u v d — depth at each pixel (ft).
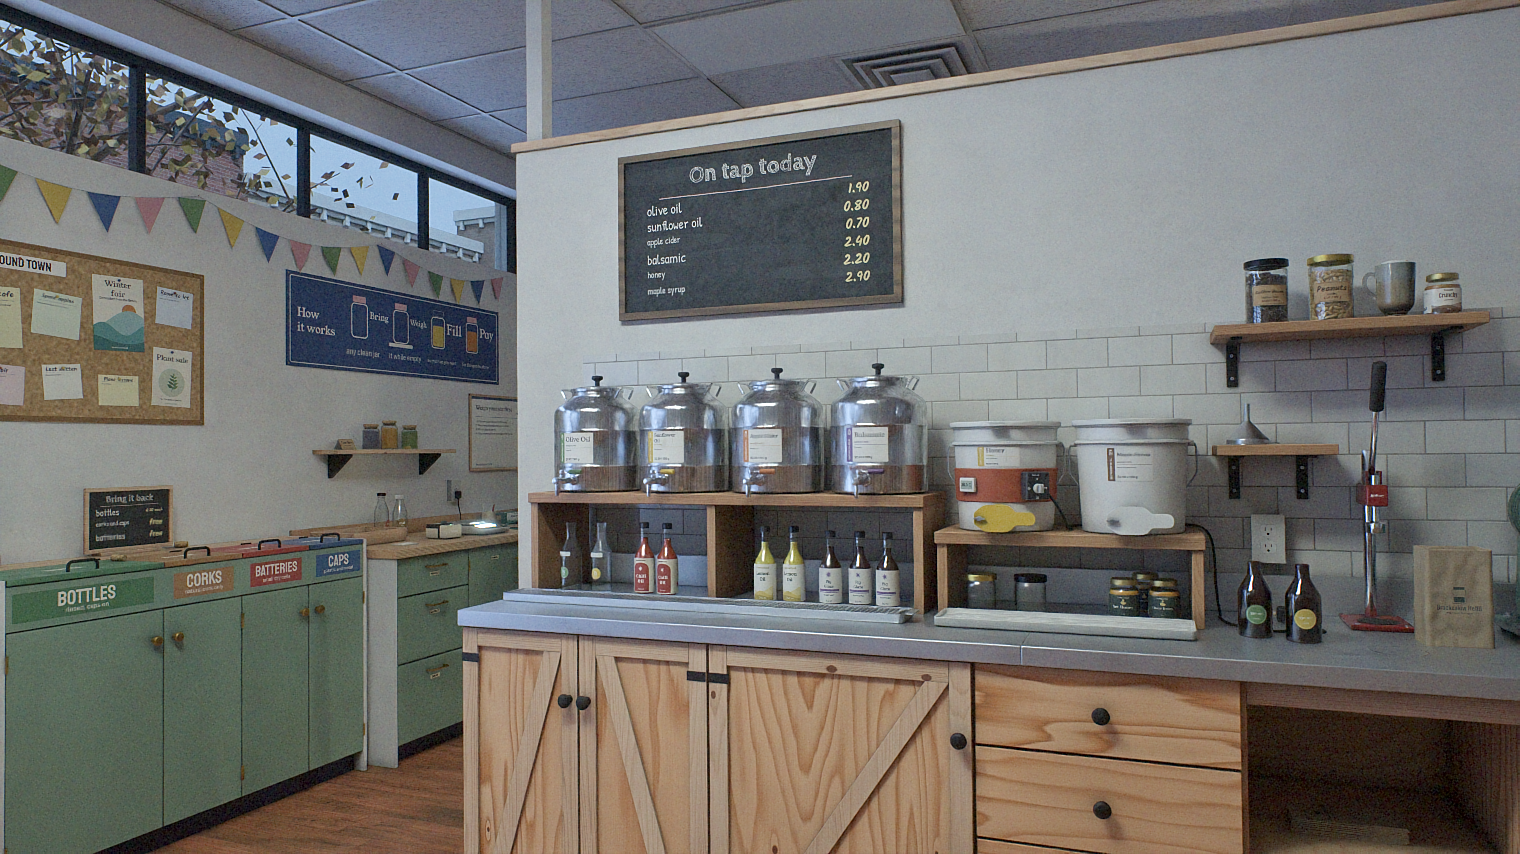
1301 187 7.711
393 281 16.134
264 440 13.747
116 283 11.800
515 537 15.832
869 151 8.994
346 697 13.010
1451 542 7.269
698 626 7.390
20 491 10.784
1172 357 8.003
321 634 12.640
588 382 10.074
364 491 15.465
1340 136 7.616
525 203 10.450
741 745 7.319
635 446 9.259
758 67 14.624
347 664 13.036
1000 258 8.575
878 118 9.007
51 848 9.526
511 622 8.022
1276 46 7.791
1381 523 6.994
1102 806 6.266
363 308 15.487
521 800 8.009
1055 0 12.638
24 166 10.879
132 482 11.965
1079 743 6.422
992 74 8.586
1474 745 6.606
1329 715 7.508
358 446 15.365
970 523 7.772
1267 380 7.741
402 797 12.226
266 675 11.851
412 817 11.550
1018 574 7.654
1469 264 7.290
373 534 14.175
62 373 11.198
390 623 13.418
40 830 9.435
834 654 7.027
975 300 8.651
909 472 8.011
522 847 8.032
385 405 15.919
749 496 8.051
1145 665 6.215
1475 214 7.280
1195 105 8.007
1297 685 6.011
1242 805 6.114
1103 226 8.260
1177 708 6.205
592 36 13.541
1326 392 7.587
